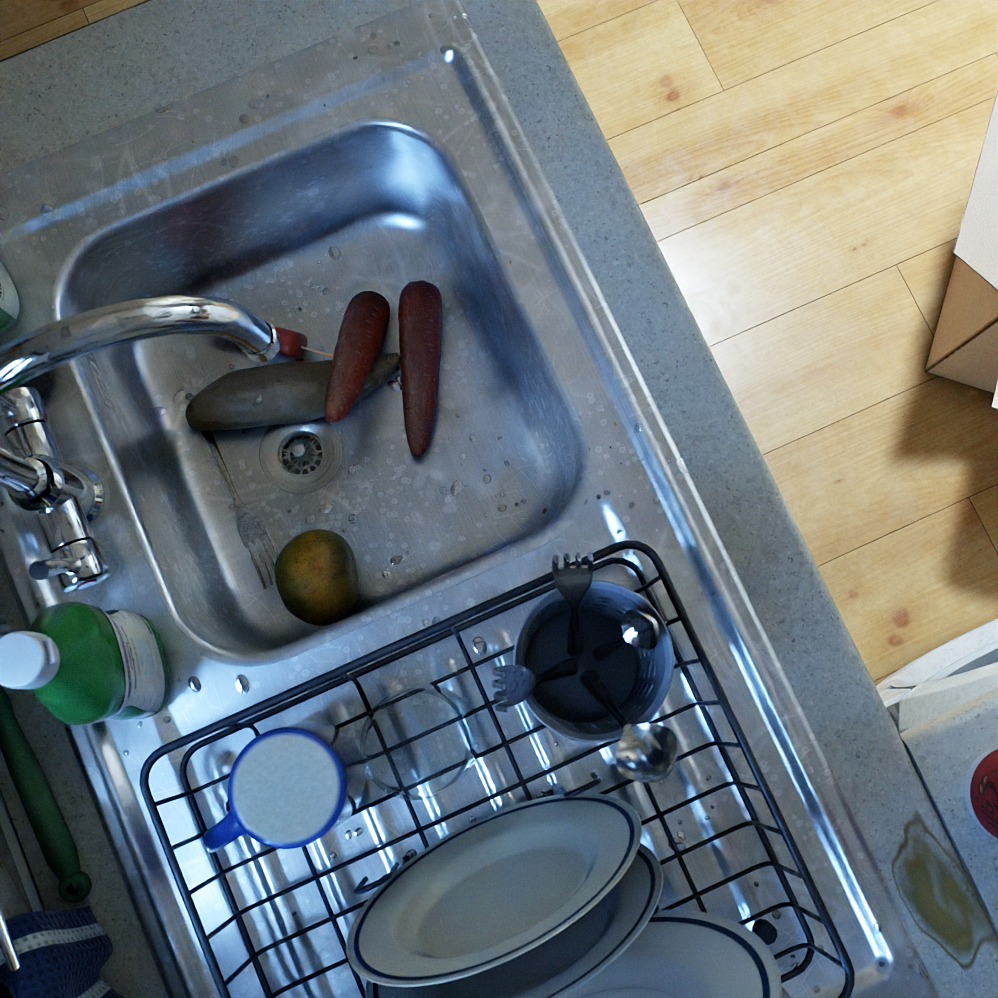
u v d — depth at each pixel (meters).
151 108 0.937
